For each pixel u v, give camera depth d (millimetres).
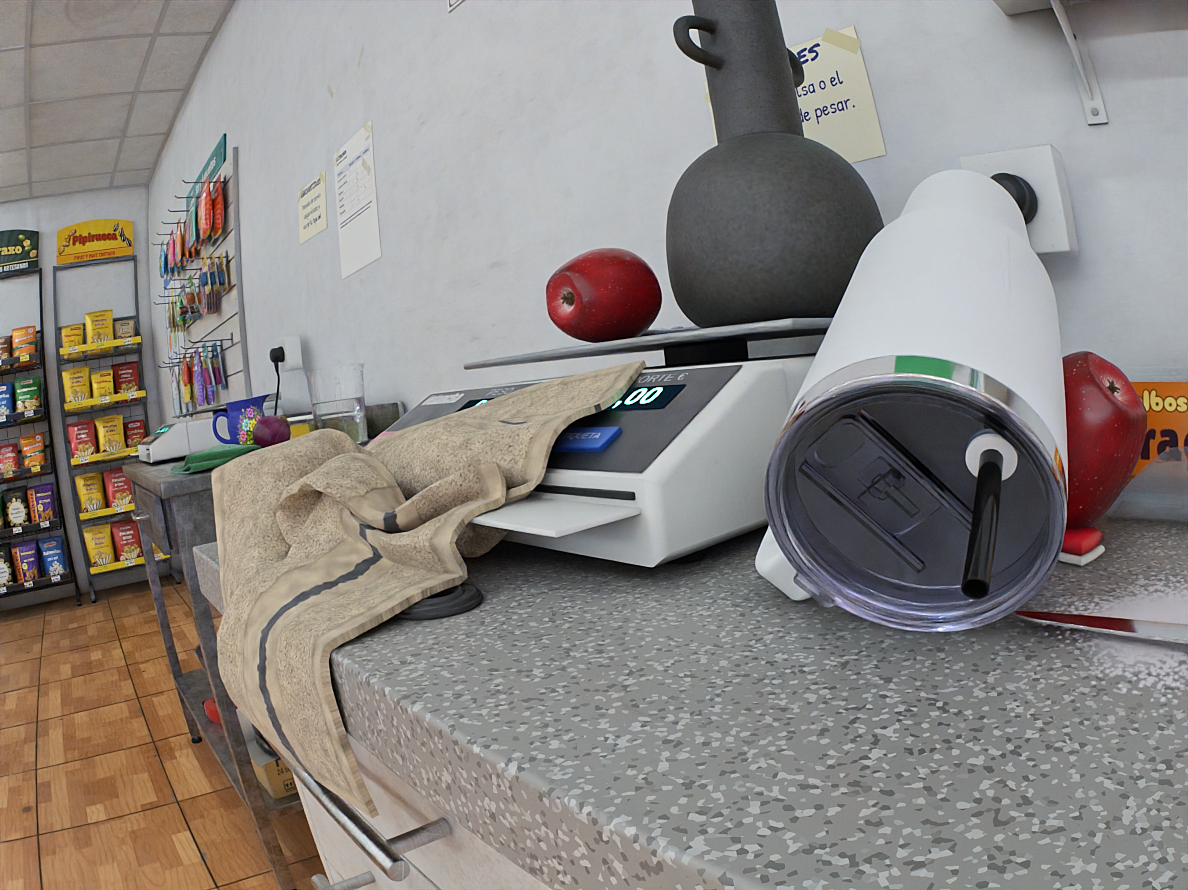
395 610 313
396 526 369
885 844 127
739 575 333
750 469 369
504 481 386
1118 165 431
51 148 2936
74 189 3673
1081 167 459
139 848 1338
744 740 184
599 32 846
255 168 2010
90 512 3656
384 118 1314
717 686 220
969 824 125
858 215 485
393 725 244
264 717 327
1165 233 413
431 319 1270
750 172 485
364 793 291
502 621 307
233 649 346
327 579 359
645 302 553
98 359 3948
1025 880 102
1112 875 92
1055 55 444
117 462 4066
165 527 1197
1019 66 475
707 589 319
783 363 396
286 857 1375
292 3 1685
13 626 3179
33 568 3475
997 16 473
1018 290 225
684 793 162
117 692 2320
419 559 356
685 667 238
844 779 156
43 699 2200
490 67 1032
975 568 155
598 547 362
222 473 457
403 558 362
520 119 998
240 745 1178
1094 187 455
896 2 545
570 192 944
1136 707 146
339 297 1577
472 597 331
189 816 1514
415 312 1312
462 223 1151
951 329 198
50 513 3555
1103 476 264
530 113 978
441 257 1215
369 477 398
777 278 486
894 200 608
